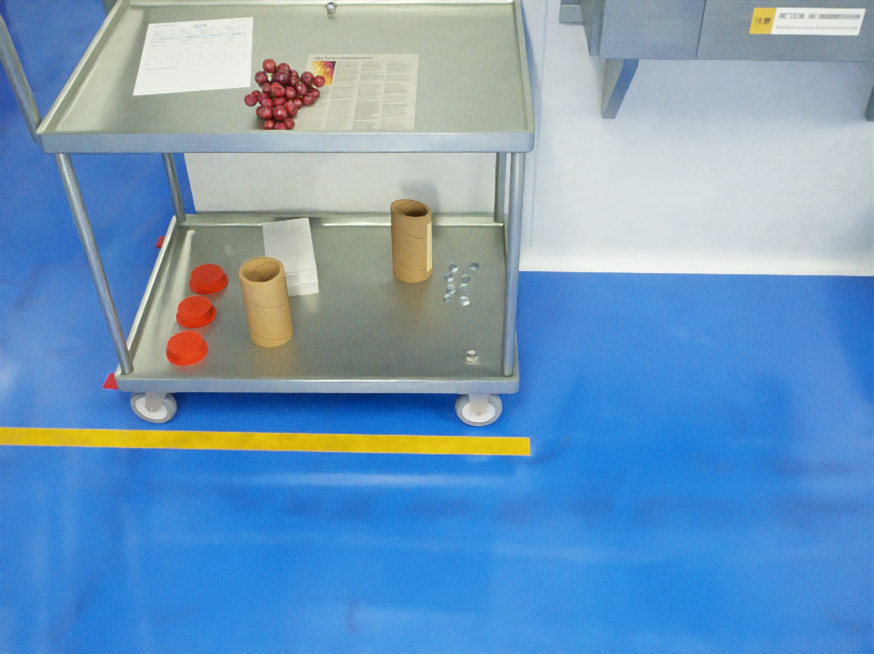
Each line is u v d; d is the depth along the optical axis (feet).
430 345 6.898
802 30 5.882
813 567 6.042
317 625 5.785
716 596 5.899
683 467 6.650
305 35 6.354
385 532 6.279
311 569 6.077
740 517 6.333
